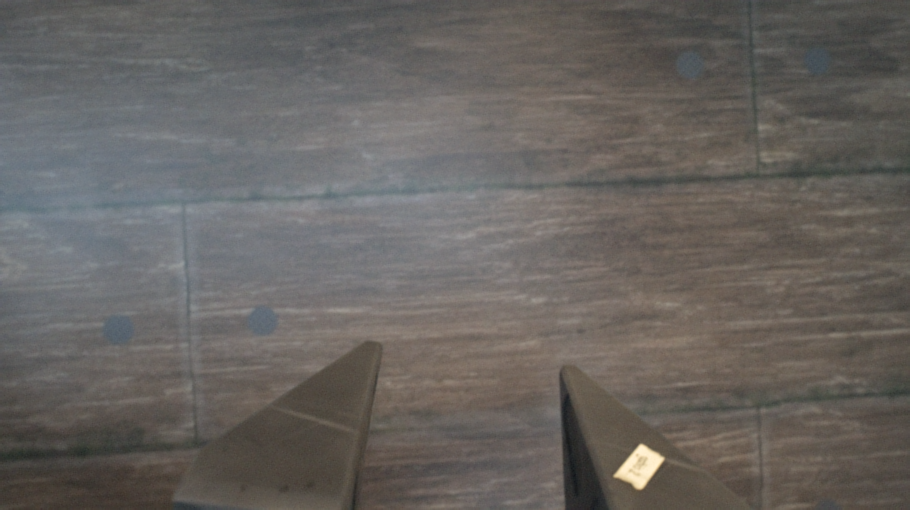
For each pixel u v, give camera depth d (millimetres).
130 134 291
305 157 297
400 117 300
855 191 315
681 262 309
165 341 293
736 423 311
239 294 295
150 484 292
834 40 314
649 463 124
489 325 303
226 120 294
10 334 288
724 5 310
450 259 301
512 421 304
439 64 301
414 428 300
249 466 108
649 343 308
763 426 312
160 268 292
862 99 315
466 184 302
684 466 125
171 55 292
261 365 296
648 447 130
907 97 317
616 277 307
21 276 288
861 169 315
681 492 117
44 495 289
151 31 292
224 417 294
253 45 295
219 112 294
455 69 301
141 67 292
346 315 298
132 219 291
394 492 300
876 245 316
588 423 136
